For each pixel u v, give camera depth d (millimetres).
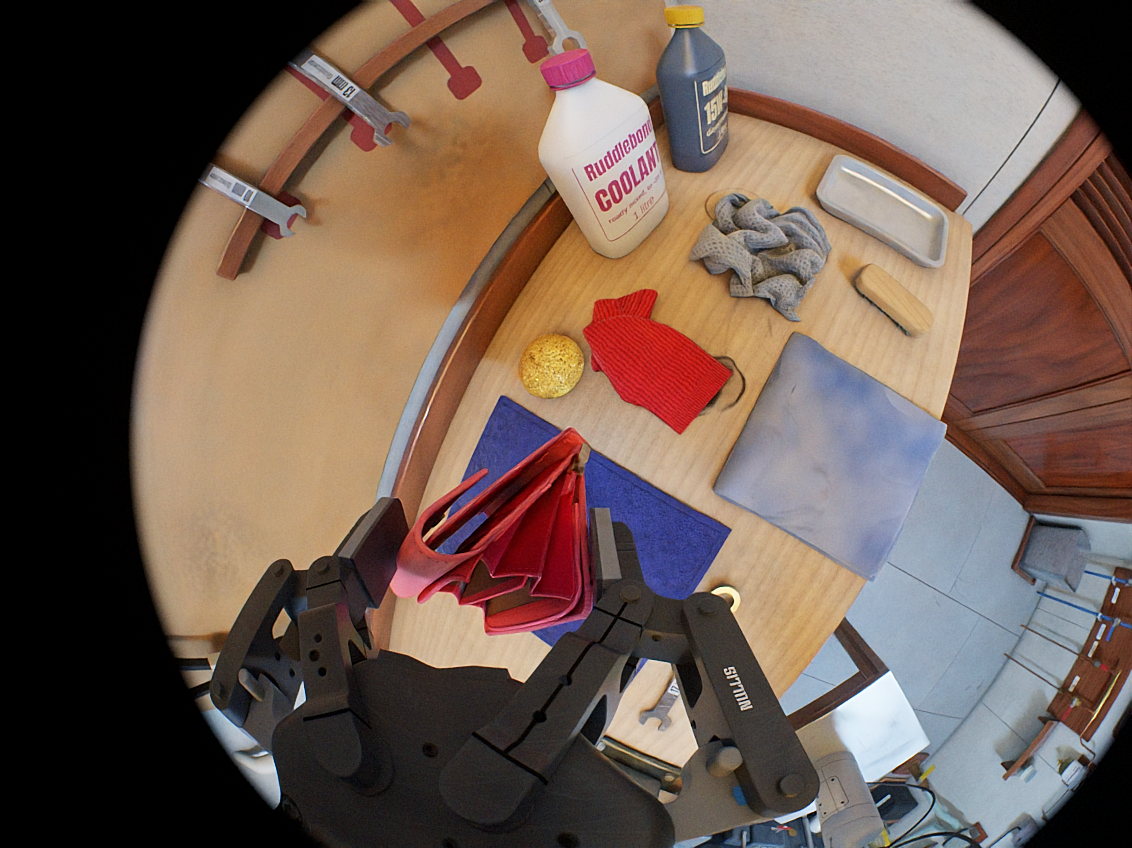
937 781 688
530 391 336
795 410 309
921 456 287
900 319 282
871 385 299
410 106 102
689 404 328
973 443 1058
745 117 352
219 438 80
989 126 128
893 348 305
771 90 308
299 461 176
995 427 855
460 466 367
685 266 344
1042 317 374
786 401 307
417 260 218
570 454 133
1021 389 610
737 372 328
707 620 72
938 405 293
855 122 291
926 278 302
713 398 329
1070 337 325
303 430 174
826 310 319
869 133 272
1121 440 279
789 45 200
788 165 336
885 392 297
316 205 95
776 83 289
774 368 319
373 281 187
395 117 88
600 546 94
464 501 358
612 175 234
